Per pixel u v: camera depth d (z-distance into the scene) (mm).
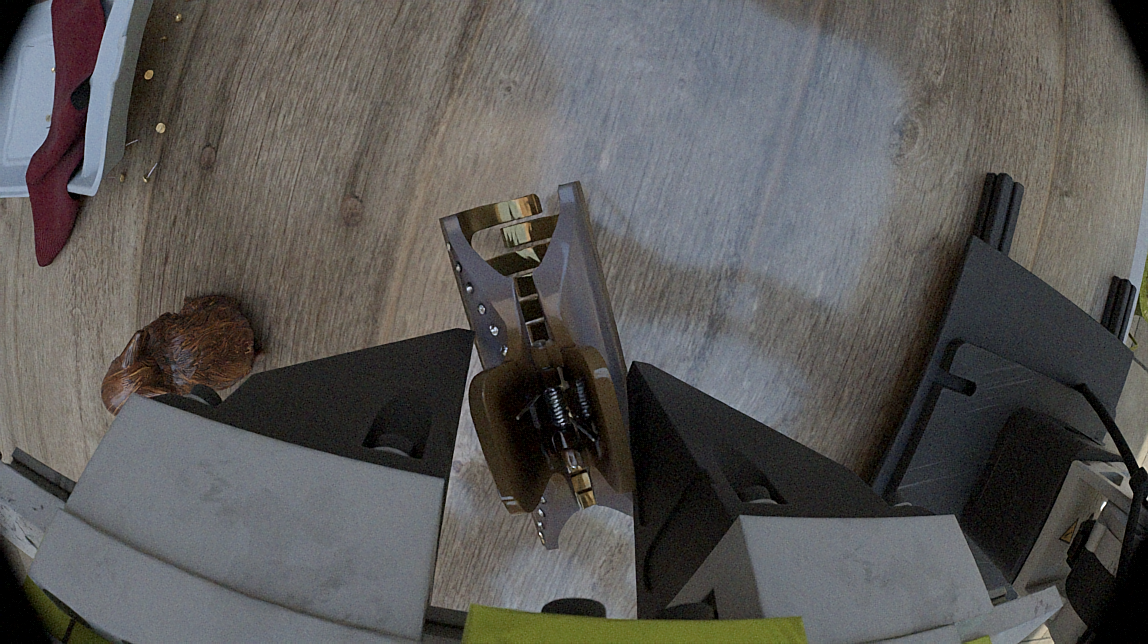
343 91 259
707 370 282
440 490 58
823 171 261
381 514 53
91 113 232
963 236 264
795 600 55
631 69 255
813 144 258
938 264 267
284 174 268
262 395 68
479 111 261
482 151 264
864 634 51
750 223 267
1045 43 234
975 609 54
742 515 65
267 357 288
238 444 54
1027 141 249
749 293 274
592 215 269
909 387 281
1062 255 262
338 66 257
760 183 263
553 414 120
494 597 314
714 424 99
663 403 104
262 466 53
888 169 259
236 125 263
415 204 270
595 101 258
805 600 55
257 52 255
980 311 245
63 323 291
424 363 97
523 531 303
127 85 221
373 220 272
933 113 251
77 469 318
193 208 273
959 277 243
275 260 277
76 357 296
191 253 278
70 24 220
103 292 285
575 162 264
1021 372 241
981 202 256
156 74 256
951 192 259
